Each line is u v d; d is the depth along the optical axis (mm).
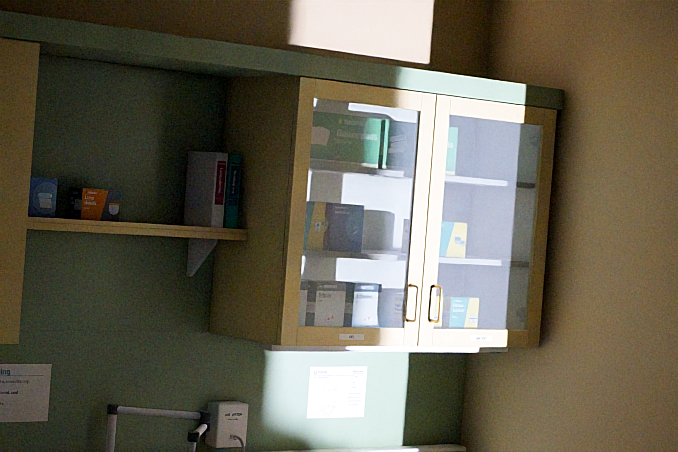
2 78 3760
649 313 4550
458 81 4596
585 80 4785
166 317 4455
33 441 4235
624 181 4647
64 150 4240
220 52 4114
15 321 3815
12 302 3808
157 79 4394
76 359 4296
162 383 4459
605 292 4683
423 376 5022
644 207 4583
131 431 4409
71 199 4214
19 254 3811
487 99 4666
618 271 4648
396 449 4901
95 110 4287
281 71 4230
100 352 4338
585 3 4801
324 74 4314
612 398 4642
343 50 4773
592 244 4732
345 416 4847
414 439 5015
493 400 5025
